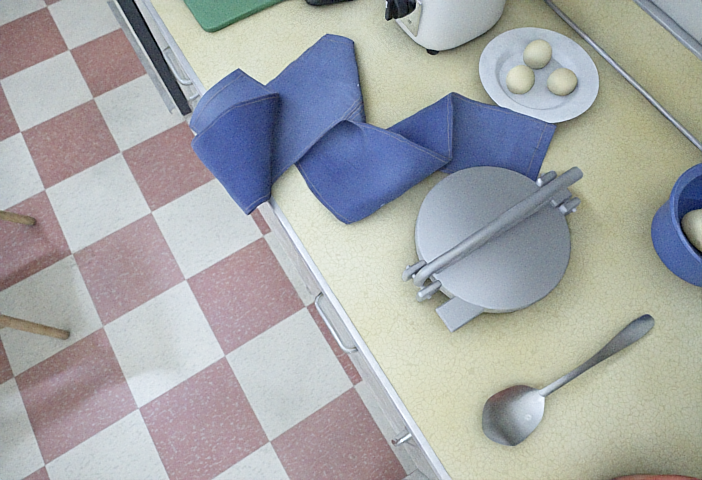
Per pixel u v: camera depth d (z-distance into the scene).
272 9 0.774
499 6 0.702
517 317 0.584
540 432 0.534
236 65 0.730
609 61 0.734
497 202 0.599
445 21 0.673
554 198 0.597
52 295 1.525
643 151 0.676
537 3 0.784
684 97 0.663
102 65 1.882
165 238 1.602
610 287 0.599
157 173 1.697
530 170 0.660
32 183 1.679
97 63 1.885
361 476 1.334
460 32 0.698
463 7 0.660
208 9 0.759
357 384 1.429
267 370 1.442
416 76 0.724
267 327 1.491
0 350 1.458
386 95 0.710
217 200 1.658
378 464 1.346
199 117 0.698
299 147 0.660
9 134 1.756
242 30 0.757
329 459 1.350
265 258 1.578
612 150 0.676
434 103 0.668
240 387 1.423
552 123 0.693
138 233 1.609
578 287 0.599
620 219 0.635
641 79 0.708
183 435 1.371
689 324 0.582
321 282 0.598
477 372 0.559
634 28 0.675
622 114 0.700
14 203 1.649
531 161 0.665
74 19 1.974
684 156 0.674
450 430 0.535
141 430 1.375
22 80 1.852
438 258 0.539
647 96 0.707
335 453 1.356
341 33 0.755
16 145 1.738
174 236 1.605
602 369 0.561
